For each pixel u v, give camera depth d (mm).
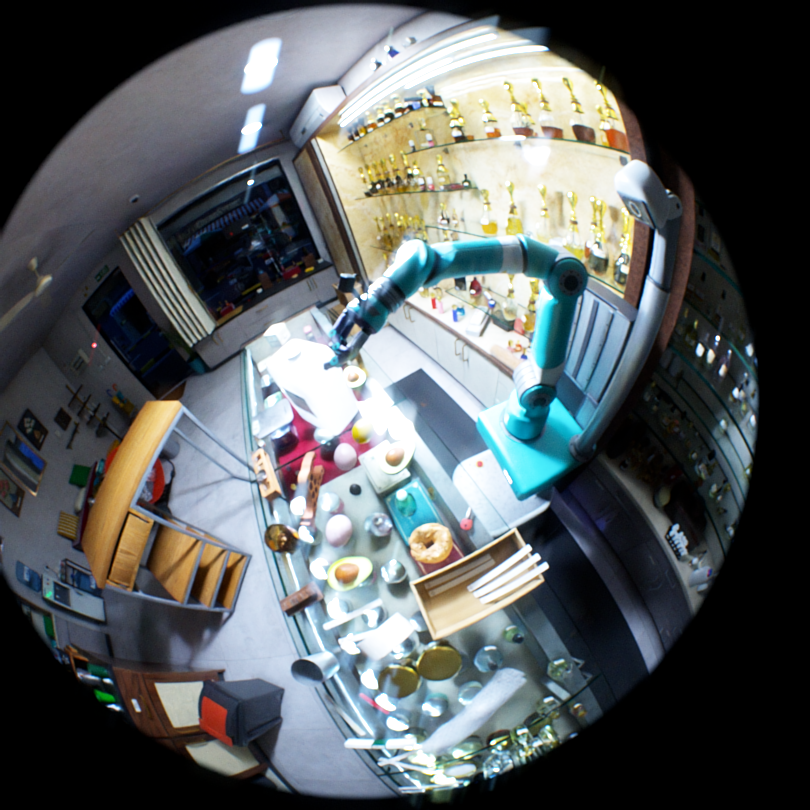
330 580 446
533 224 729
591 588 645
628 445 637
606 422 383
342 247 2308
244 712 376
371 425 683
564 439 552
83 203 496
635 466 566
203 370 3342
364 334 385
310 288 3091
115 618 985
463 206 1026
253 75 389
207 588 1043
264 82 512
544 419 530
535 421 534
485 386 1428
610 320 337
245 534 1520
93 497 1633
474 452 1453
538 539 980
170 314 2387
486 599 350
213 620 1082
